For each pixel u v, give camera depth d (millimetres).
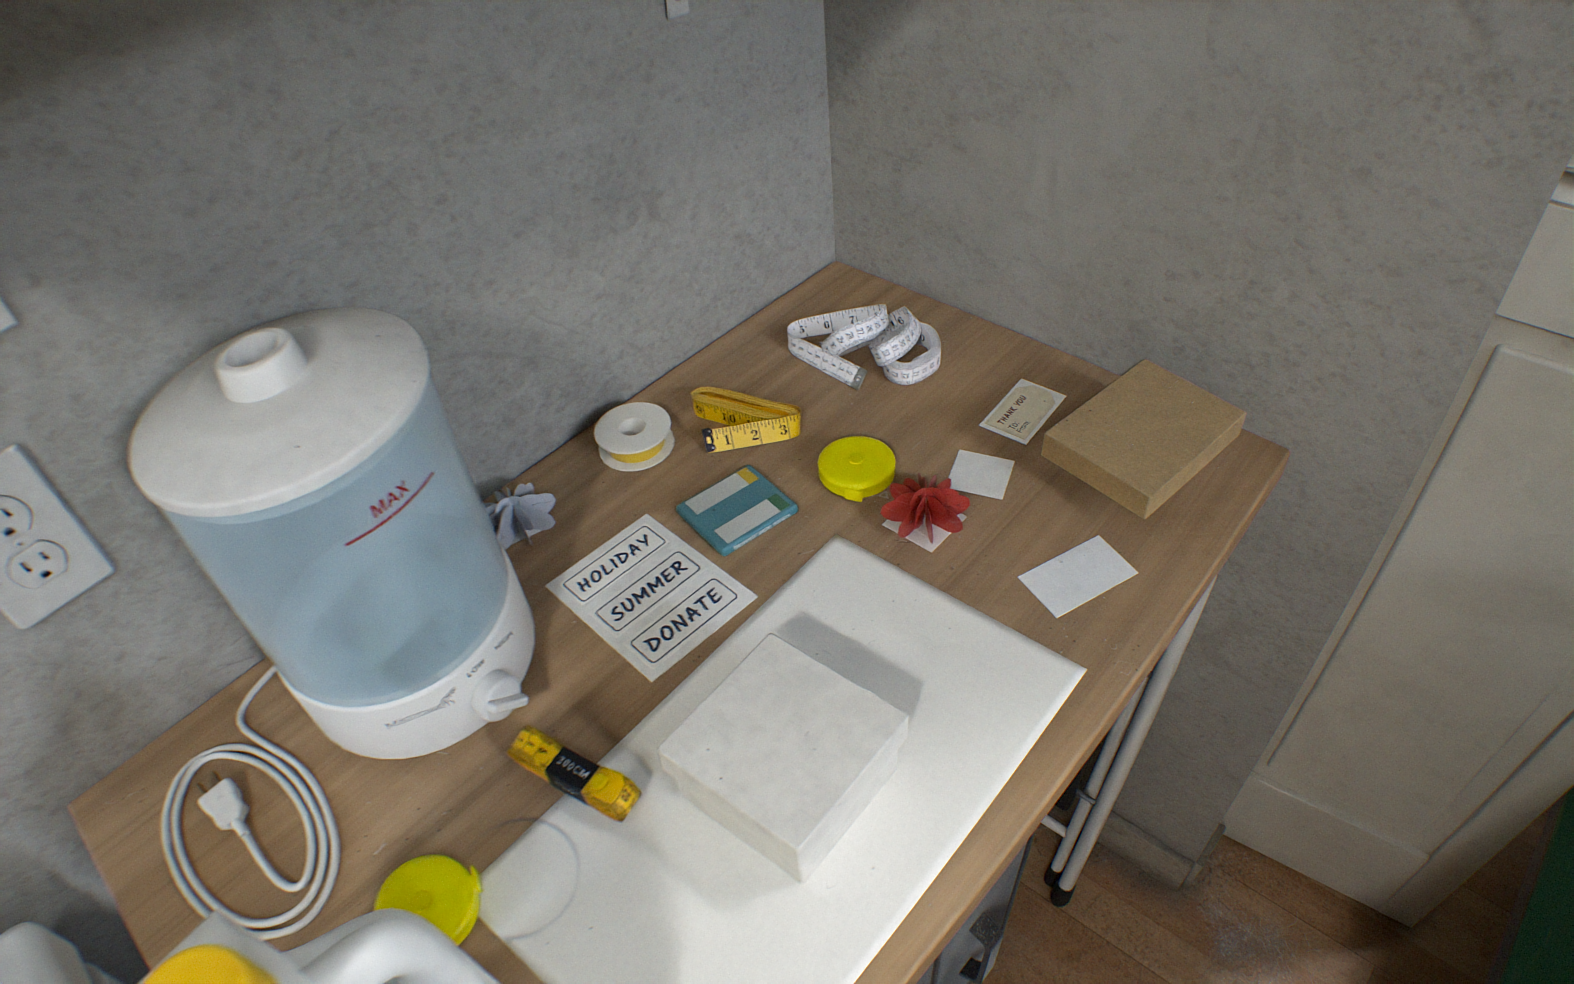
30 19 417
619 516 781
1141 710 1021
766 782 531
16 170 441
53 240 470
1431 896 1132
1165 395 765
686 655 676
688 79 772
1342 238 651
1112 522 736
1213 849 1329
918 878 546
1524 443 737
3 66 417
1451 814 1042
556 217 737
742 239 917
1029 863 1344
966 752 604
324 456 456
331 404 474
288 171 557
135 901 556
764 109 857
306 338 516
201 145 509
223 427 464
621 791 575
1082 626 668
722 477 805
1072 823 1223
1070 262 837
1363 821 1143
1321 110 609
